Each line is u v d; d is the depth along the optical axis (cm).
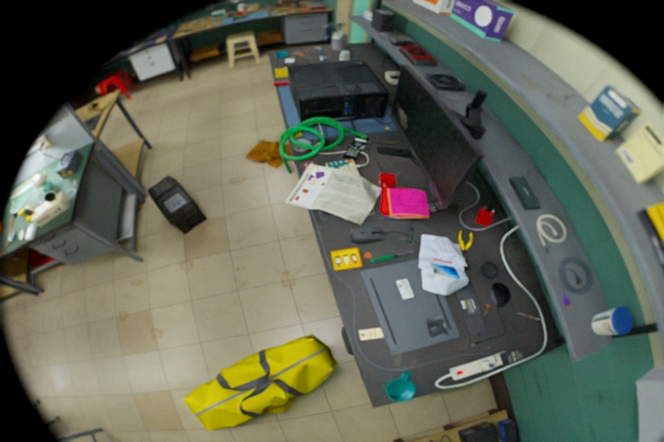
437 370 94.6
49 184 100.9
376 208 110.8
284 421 153.8
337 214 105.7
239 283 176.7
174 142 208.2
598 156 45.2
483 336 99.1
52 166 107.4
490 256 108.4
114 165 142.9
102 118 120.0
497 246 110.0
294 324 172.0
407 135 96.0
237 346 165.2
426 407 162.1
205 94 230.6
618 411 69.9
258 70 246.7
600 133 45.8
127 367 152.8
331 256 103.8
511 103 84.2
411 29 110.5
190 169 199.8
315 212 108.5
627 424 64.4
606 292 75.0
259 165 203.7
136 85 240.3
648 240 40.0
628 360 67.4
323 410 157.8
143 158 201.8
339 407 159.1
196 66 251.4
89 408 138.0
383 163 117.7
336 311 176.1
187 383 155.0
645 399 51.5
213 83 237.5
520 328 100.8
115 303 164.8
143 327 162.4
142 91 234.9
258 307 173.3
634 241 39.4
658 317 36.4
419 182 116.0
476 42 57.9
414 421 159.0
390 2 70.6
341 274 102.1
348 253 104.3
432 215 111.7
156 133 211.4
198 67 250.4
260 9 193.9
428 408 162.0
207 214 189.0
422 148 89.5
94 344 154.0
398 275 100.8
